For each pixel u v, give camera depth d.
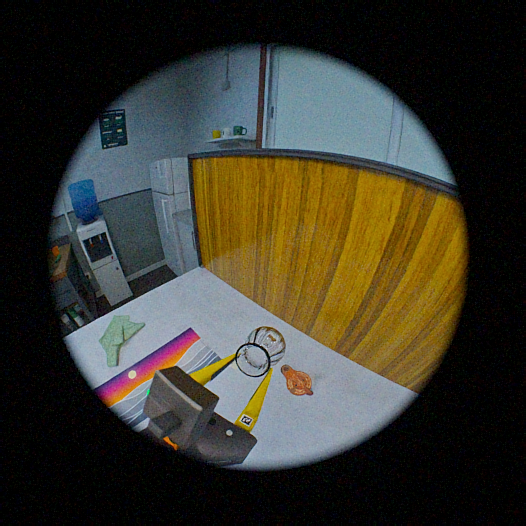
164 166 1.296
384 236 0.356
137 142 1.419
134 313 0.690
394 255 0.352
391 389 0.420
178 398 0.076
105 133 1.102
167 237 1.810
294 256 0.569
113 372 0.430
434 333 0.312
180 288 0.878
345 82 0.723
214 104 1.386
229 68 1.087
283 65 0.882
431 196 0.247
